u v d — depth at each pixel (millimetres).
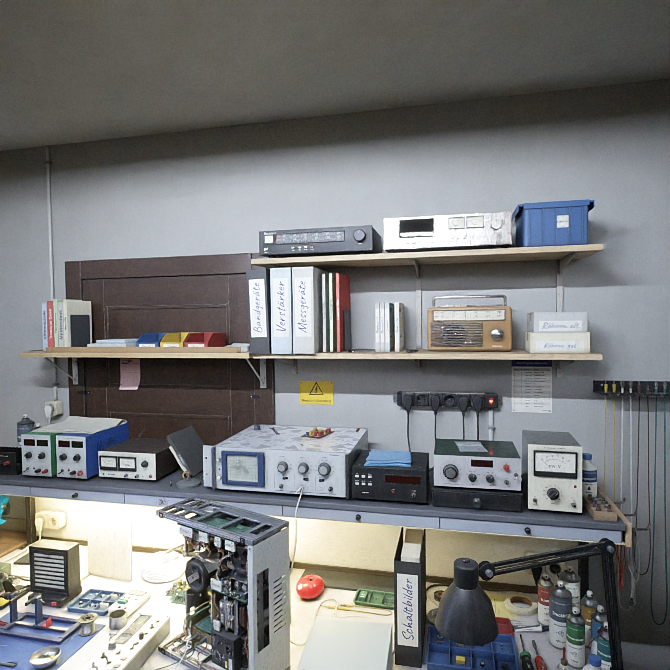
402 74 1778
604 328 1916
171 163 2302
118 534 2048
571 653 1512
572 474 1503
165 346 2099
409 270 2075
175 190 2302
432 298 2057
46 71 1721
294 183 2173
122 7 1375
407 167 2061
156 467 1875
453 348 1875
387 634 1395
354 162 2110
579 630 1500
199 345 2064
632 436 1907
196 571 1523
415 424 2092
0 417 2571
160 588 1990
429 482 1839
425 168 2045
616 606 1359
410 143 2055
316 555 2124
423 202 2052
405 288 2081
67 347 2142
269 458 1715
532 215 1716
